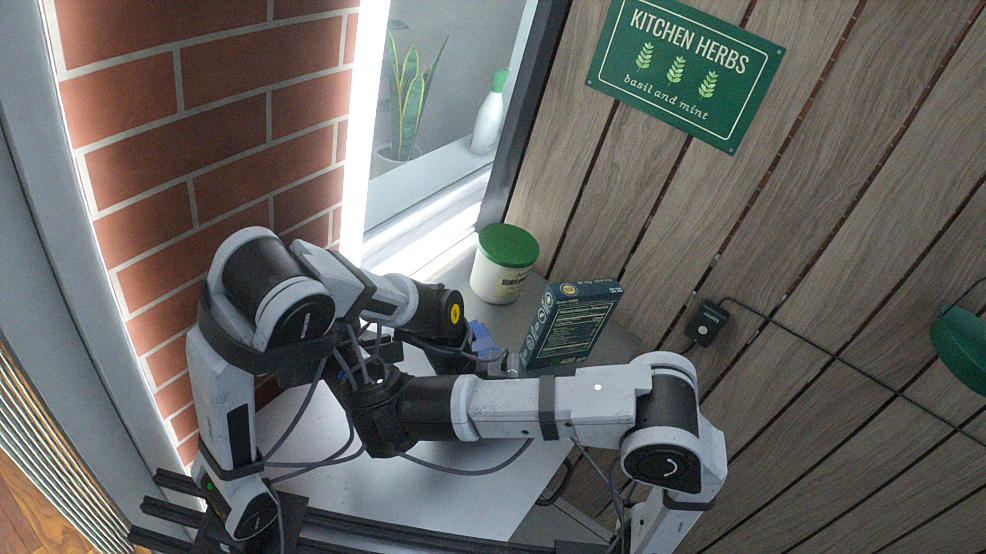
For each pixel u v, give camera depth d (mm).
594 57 903
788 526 1139
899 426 872
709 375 1082
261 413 767
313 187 695
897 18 606
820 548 1111
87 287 468
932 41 592
